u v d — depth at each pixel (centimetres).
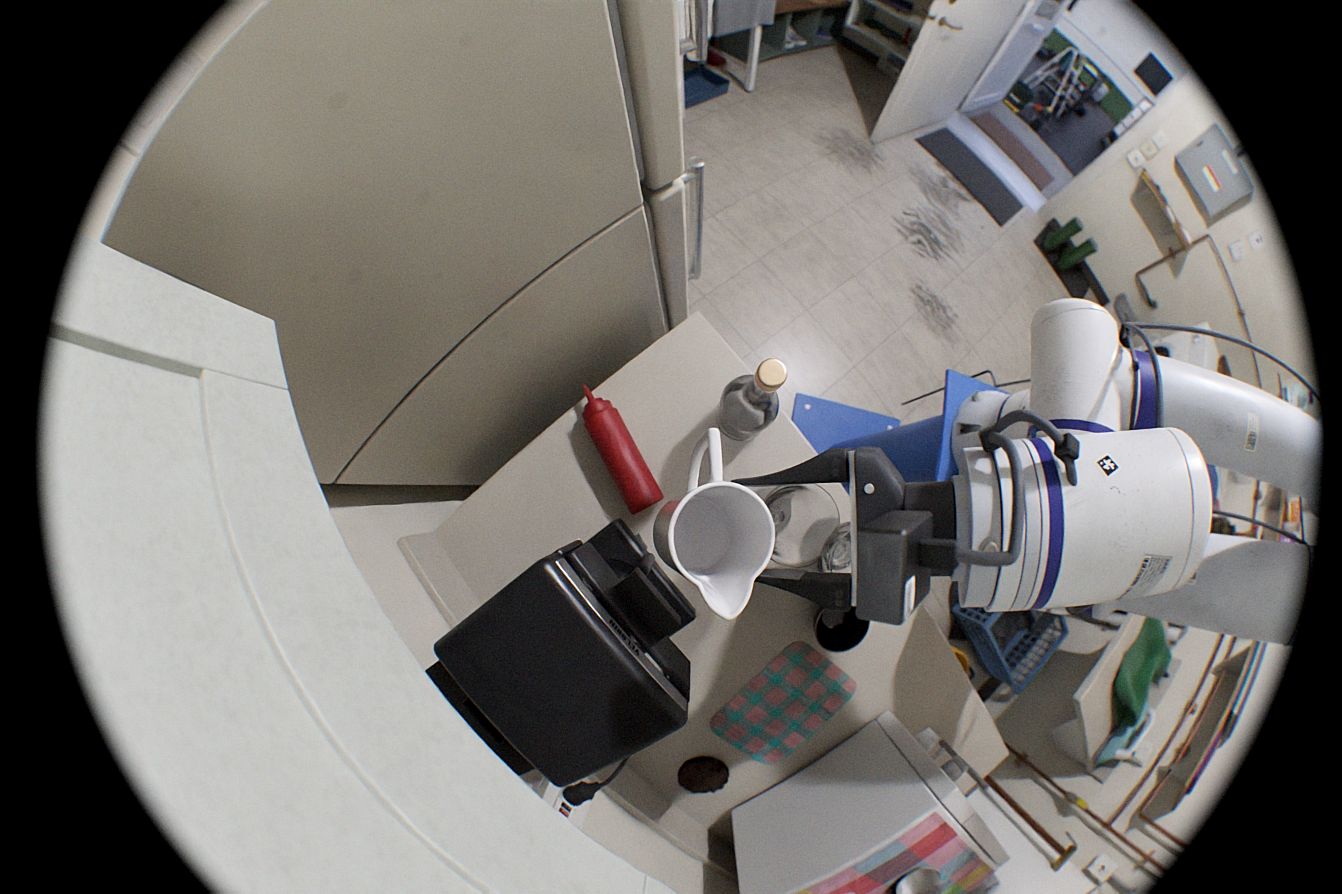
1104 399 18.9
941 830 29.7
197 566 5.3
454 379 44.9
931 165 159.8
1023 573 13.9
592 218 37.4
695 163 44.6
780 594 59.7
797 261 157.0
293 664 6.8
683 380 62.4
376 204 18.7
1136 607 23.2
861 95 164.8
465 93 16.0
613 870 10.1
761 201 159.7
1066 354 21.7
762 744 57.4
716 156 162.4
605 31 16.9
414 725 9.6
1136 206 80.3
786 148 161.9
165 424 5.3
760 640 59.2
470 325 38.9
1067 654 107.6
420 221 23.1
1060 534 12.7
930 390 151.4
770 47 162.6
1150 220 75.8
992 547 15.0
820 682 58.0
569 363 65.1
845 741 55.6
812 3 123.3
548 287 43.3
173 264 7.0
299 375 24.1
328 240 17.7
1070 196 122.7
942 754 55.6
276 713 5.4
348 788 5.8
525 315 44.9
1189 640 44.1
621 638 30.7
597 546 56.5
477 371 47.4
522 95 19.0
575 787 38.5
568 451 62.2
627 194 37.3
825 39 161.4
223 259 10.8
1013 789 76.0
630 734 28.6
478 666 29.3
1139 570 9.8
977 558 12.8
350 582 11.4
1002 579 14.6
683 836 49.8
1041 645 126.7
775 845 41.0
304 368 24.2
